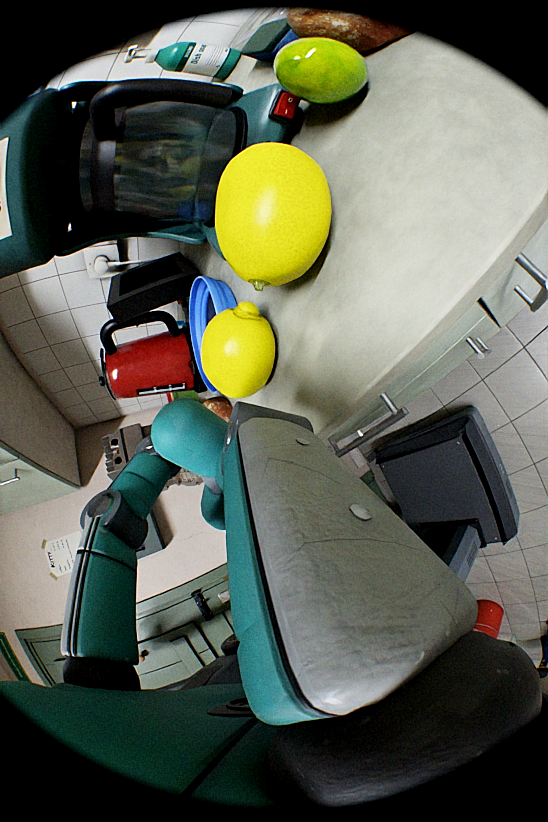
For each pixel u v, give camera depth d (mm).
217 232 97
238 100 75
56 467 514
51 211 83
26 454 366
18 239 60
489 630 464
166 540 712
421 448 698
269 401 245
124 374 364
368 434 264
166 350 399
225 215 85
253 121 79
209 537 778
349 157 79
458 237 61
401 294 94
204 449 57
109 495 57
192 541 747
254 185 71
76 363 542
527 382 493
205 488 75
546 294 74
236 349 161
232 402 361
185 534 752
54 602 386
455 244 63
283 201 75
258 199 74
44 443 476
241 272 109
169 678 393
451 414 776
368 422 498
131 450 377
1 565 322
